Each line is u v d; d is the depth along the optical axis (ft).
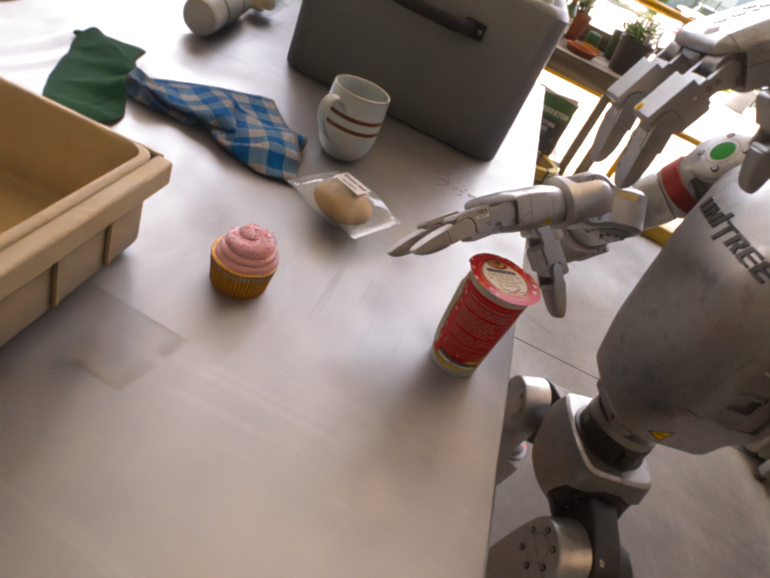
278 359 1.588
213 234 1.894
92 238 1.419
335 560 1.222
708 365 1.749
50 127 1.554
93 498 1.132
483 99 3.135
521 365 6.764
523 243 2.729
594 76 8.457
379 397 1.624
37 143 1.591
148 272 1.651
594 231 2.018
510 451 2.812
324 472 1.373
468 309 1.672
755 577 5.615
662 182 2.211
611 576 2.120
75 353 1.361
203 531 1.164
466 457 1.579
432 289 2.140
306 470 1.358
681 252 1.928
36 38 2.434
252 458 1.329
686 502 6.052
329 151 2.617
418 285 2.124
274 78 3.097
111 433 1.246
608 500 2.286
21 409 1.212
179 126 2.336
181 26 3.150
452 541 1.364
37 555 1.026
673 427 1.919
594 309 8.489
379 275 2.078
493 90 3.098
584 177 1.875
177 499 1.193
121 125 2.178
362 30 3.098
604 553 2.136
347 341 1.749
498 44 2.973
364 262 2.104
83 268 1.445
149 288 1.606
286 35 3.716
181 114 2.408
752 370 1.689
